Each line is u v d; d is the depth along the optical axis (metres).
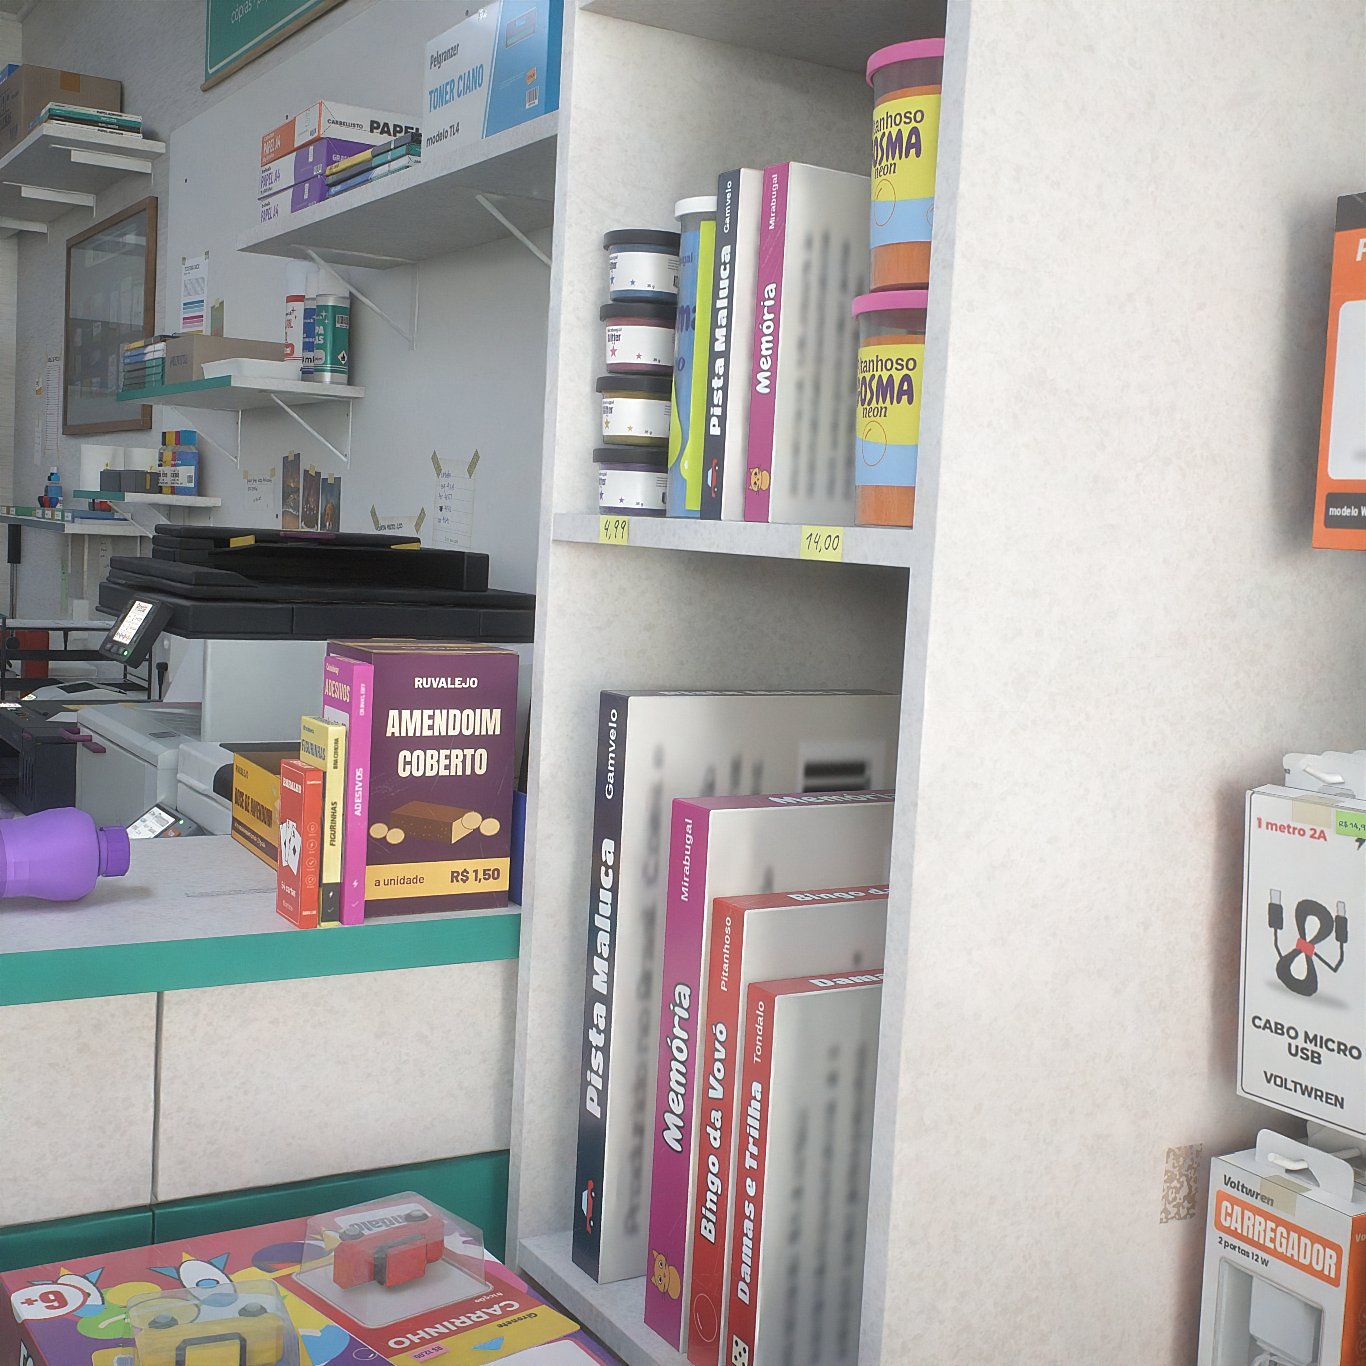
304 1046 1.141
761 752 1.142
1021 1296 0.883
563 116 1.127
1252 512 0.912
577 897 1.181
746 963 0.975
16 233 5.729
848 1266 0.991
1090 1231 0.904
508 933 1.188
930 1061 0.835
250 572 2.238
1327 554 0.946
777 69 1.195
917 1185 0.839
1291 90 0.894
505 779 1.197
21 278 5.680
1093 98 0.825
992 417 0.813
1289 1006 0.883
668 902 1.044
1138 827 0.892
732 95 1.179
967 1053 0.847
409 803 1.161
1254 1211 0.891
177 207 3.966
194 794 1.784
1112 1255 0.915
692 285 1.029
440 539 2.665
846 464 0.996
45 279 5.346
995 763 0.837
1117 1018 0.898
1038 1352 0.894
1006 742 0.839
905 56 0.848
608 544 1.165
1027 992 0.863
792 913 0.988
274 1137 1.136
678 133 1.161
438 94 2.068
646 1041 1.118
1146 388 0.863
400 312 2.807
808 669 1.262
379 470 2.886
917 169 0.853
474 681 1.177
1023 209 0.810
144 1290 0.965
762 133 1.195
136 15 4.374
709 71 1.168
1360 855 0.841
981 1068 0.853
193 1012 1.099
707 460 1.007
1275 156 0.893
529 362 2.401
